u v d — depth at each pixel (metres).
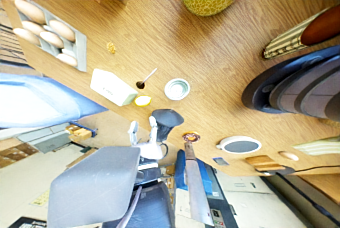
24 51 0.301
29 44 0.280
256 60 0.193
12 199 1.718
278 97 0.169
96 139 2.477
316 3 0.135
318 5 0.135
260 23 0.158
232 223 0.844
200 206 0.204
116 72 0.282
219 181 1.199
